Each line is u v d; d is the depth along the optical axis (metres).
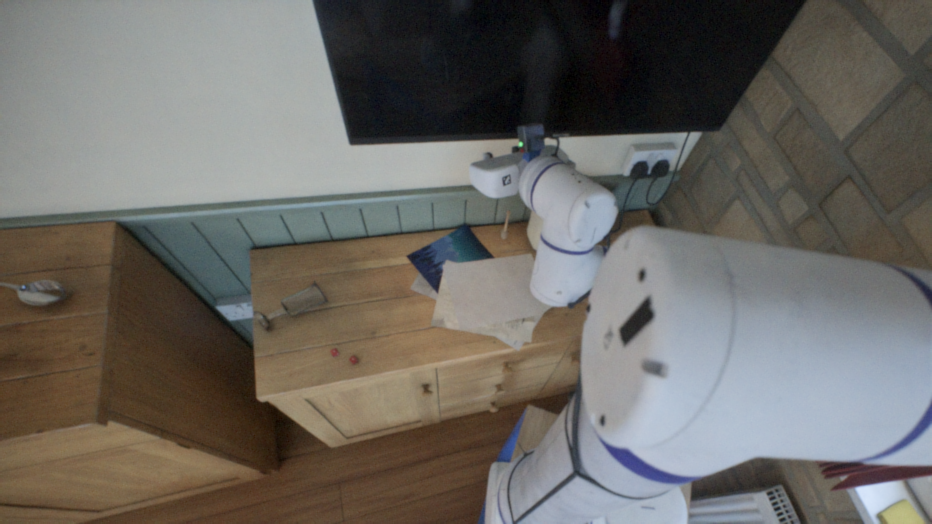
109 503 1.242
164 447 0.954
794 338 0.174
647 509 0.714
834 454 0.211
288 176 0.946
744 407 0.178
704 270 0.175
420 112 0.823
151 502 1.334
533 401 1.861
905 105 0.739
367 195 1.047
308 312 1.048
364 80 0.738
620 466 0.288
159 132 0.784
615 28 0.783
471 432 1.750
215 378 1.194
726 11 0.816
